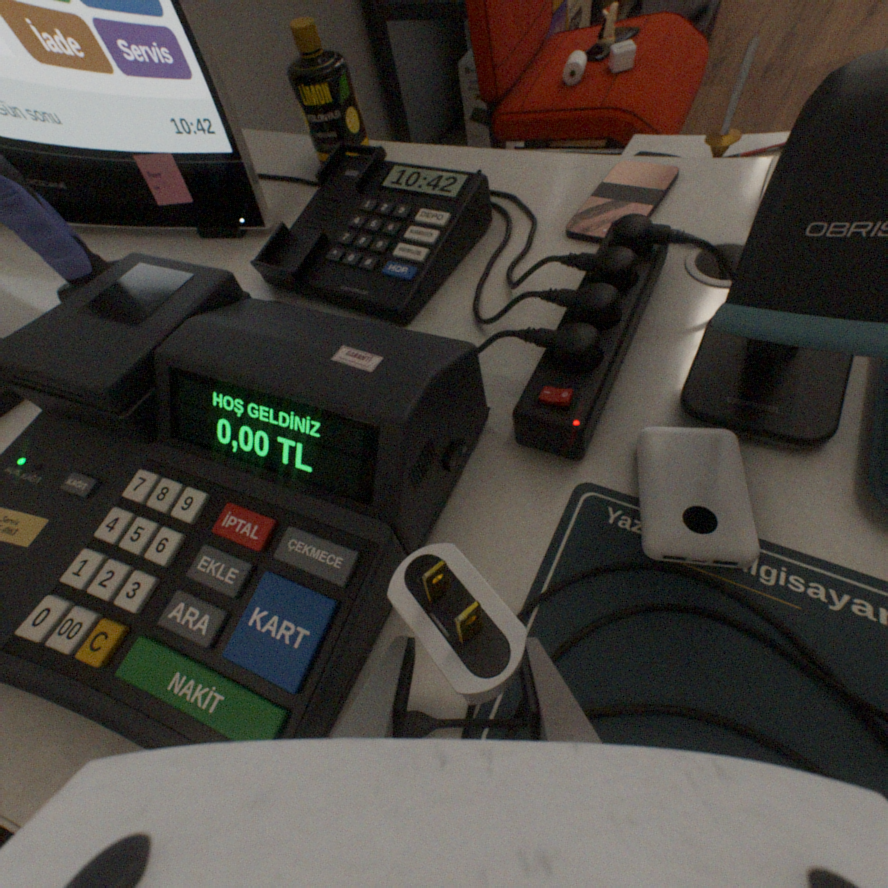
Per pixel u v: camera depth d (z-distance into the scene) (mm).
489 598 134
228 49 1336
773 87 2140
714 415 382
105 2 564
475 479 400
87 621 334
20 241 740
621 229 457
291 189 739
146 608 332
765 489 359
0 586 367
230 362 353
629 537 352
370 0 1641
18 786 332
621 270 428
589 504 372
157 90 594
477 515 381
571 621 326
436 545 144
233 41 1344
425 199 564
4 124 670
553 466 396
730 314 213
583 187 623
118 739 332
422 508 346
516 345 482
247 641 302
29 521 386
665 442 367
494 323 505
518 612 334
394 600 135
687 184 590
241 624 307
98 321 405
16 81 636
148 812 69
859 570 321
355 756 74
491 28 1278
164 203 669
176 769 74
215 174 634
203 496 354
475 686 123
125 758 78
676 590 327
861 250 196
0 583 368
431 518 365
